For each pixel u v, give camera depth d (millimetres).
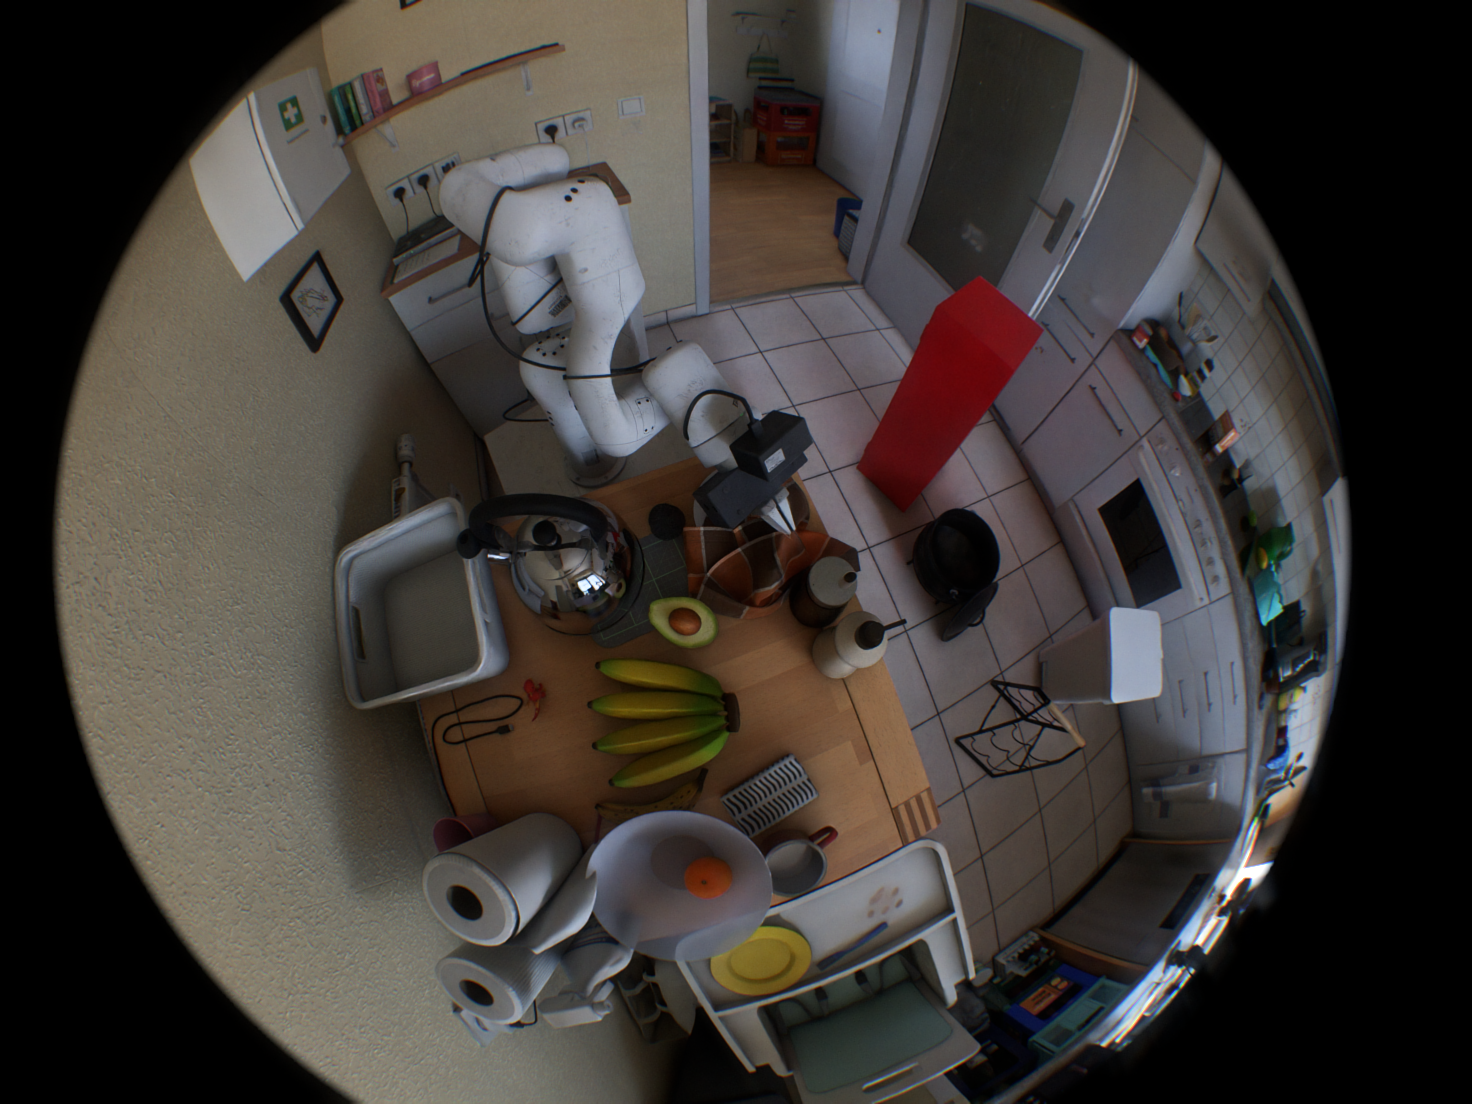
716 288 1927
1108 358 898
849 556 673
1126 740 1144
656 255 1491
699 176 1191
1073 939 642
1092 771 1135
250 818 198
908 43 623
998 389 864
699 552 650
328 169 317
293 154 193
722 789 567
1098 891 791
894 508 1527
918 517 1515
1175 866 473
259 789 237
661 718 580
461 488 1306
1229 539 558
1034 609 1385
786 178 2442
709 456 495
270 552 399
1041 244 844
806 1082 315
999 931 937
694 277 1657
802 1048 435
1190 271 483
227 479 315
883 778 563
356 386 726
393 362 936
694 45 658
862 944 483
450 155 773
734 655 631
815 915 511
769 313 1861
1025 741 1219
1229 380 560
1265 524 509
